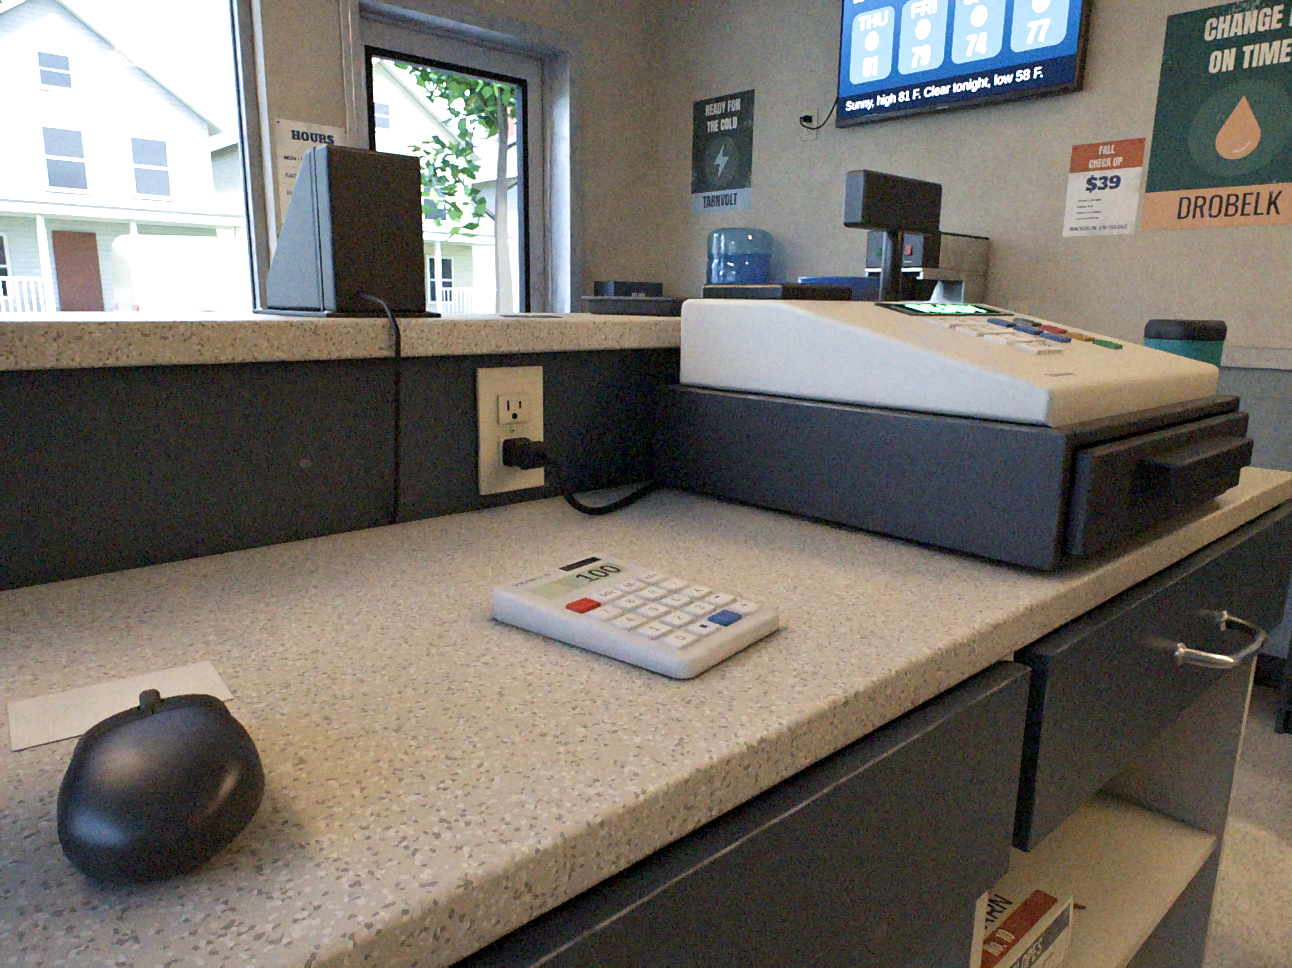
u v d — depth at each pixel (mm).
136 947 257
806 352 755
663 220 4161
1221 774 1129
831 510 742
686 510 804
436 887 285
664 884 341
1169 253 2627
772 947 399
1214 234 2536
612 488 893
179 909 273
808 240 3571
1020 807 602
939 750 483
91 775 288
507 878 300
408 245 750
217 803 286
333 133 3094
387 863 297
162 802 280
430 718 400
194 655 465
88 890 281
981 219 3034
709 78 3840
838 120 3309
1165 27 2558
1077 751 636
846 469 726
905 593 583
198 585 577
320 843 307
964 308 930
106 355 564
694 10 3852
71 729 383
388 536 702
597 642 471
